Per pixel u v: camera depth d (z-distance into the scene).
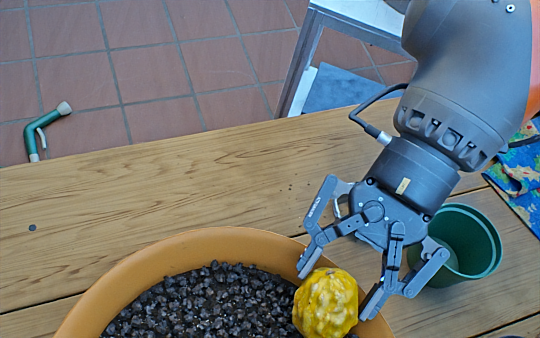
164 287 0.518
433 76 0.435
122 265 0.472
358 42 2.112
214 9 2.056
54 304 0.547
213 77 1.876
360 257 0.642
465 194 0.723
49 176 0.621
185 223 0.622
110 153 0.652
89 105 1.715
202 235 0.503
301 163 0.699
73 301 0.552
